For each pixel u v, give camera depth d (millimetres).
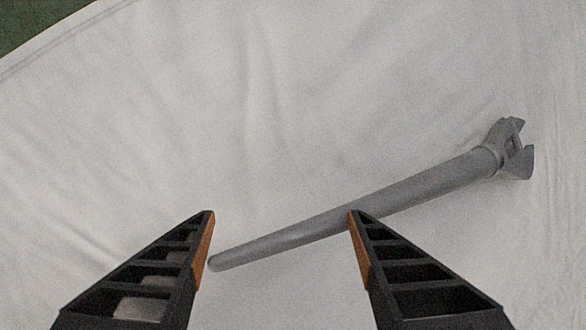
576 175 307
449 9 218
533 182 269
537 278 286
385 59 198
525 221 267
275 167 175
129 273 111
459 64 223
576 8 302
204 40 157
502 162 211
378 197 165
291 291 182
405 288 102
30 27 748
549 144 278
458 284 103
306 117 180
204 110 159
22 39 742
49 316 134
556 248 298
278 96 173
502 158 211
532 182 268
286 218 179
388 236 137
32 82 127
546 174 278
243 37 164
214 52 159
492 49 238
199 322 163
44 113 131
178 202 157
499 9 241
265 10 168
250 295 173
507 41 246
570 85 294
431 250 221
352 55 189
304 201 182
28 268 130
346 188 192
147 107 149
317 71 181
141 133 149
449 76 219
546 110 273
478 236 241
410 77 206
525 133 259
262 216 174
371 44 193
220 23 159
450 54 219
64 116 134
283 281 180
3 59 121
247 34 165
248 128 168
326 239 189
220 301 167
